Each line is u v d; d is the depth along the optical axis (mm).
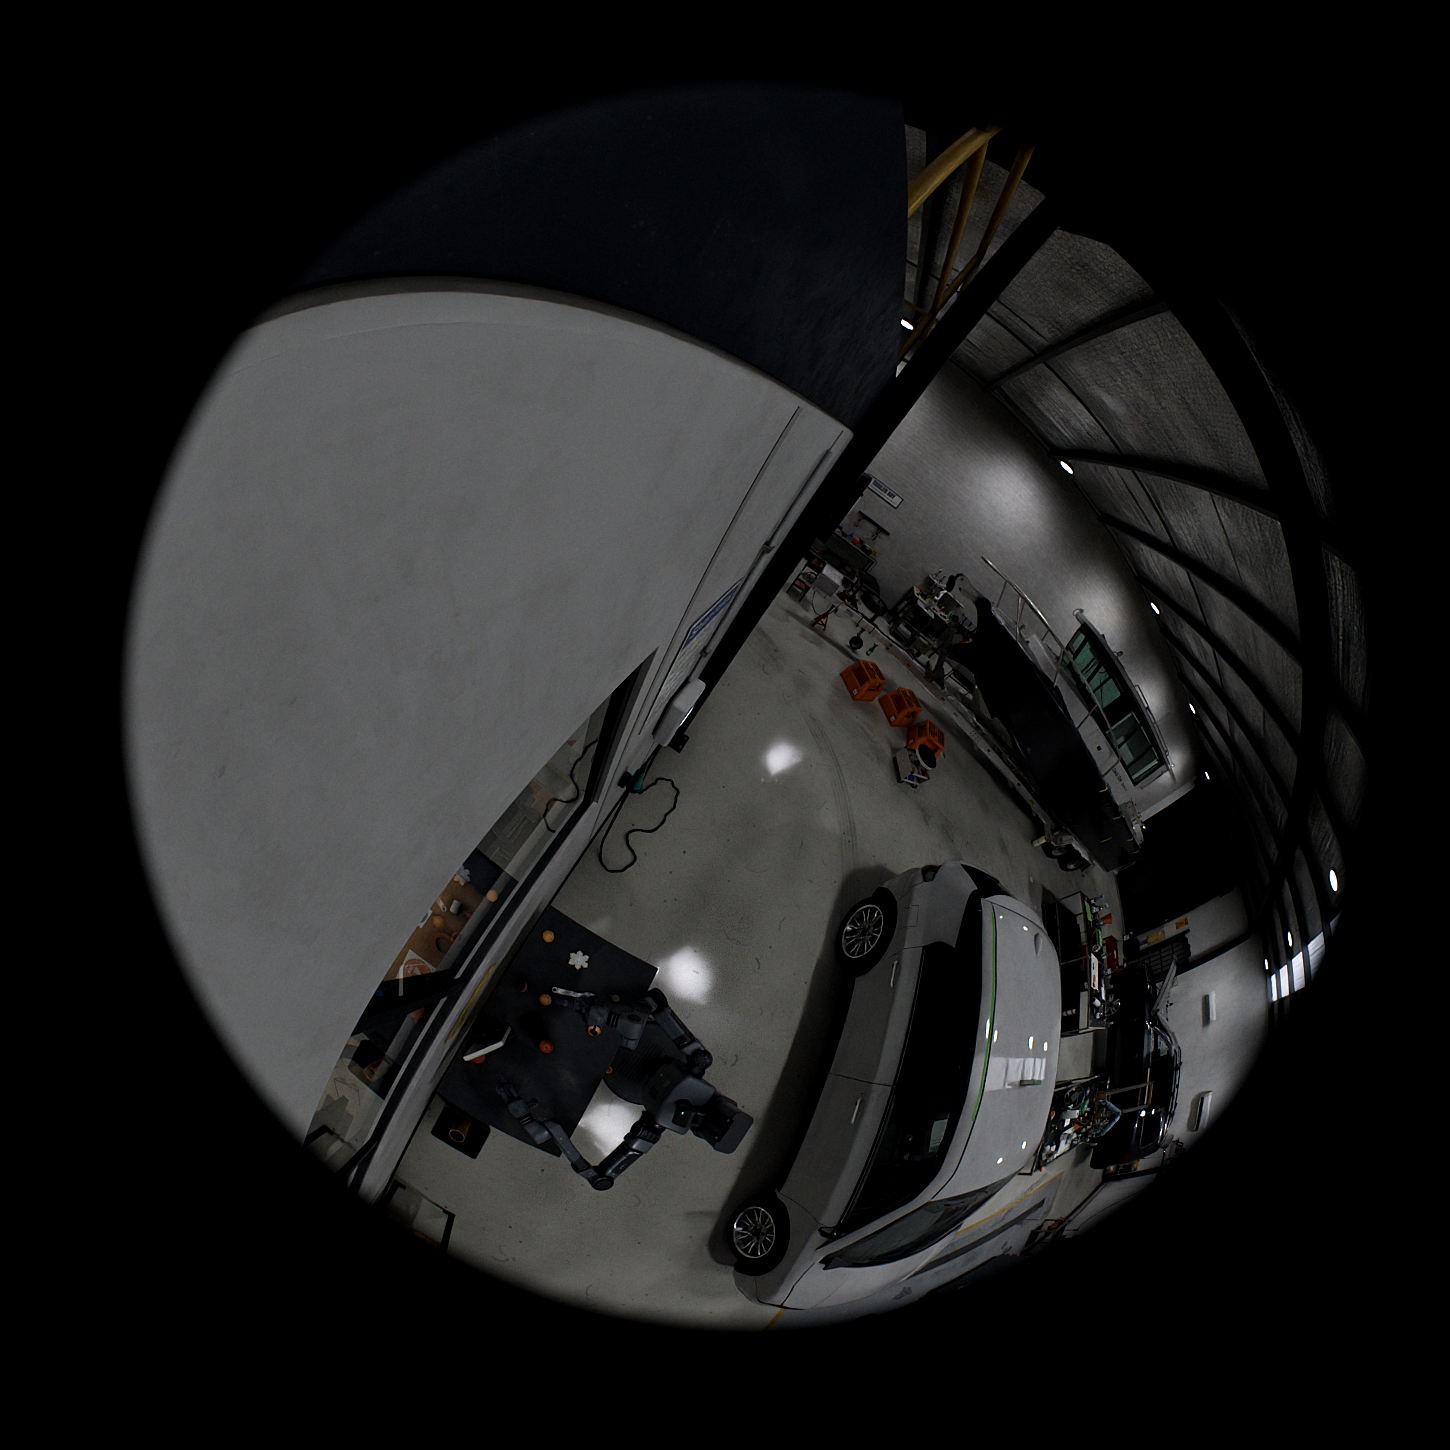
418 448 87
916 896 2319
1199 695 4275
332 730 111
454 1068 688
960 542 6305
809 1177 930
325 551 71
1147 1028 2037
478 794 337
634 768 2225
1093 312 815
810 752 3974
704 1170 1090
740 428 371
